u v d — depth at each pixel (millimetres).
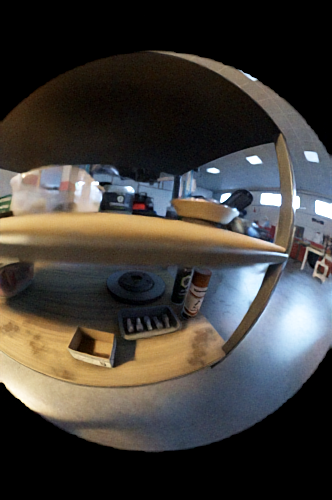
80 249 62
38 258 55
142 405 152
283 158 107
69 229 61
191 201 183
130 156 482
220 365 290
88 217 65
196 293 386
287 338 279
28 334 181
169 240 82
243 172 4697
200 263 87
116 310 427
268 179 3983
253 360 261
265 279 201
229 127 167
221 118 145
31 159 278
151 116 196
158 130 265
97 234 68
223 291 853
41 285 430
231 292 840
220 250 89
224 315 589
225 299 748
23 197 178
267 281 195
